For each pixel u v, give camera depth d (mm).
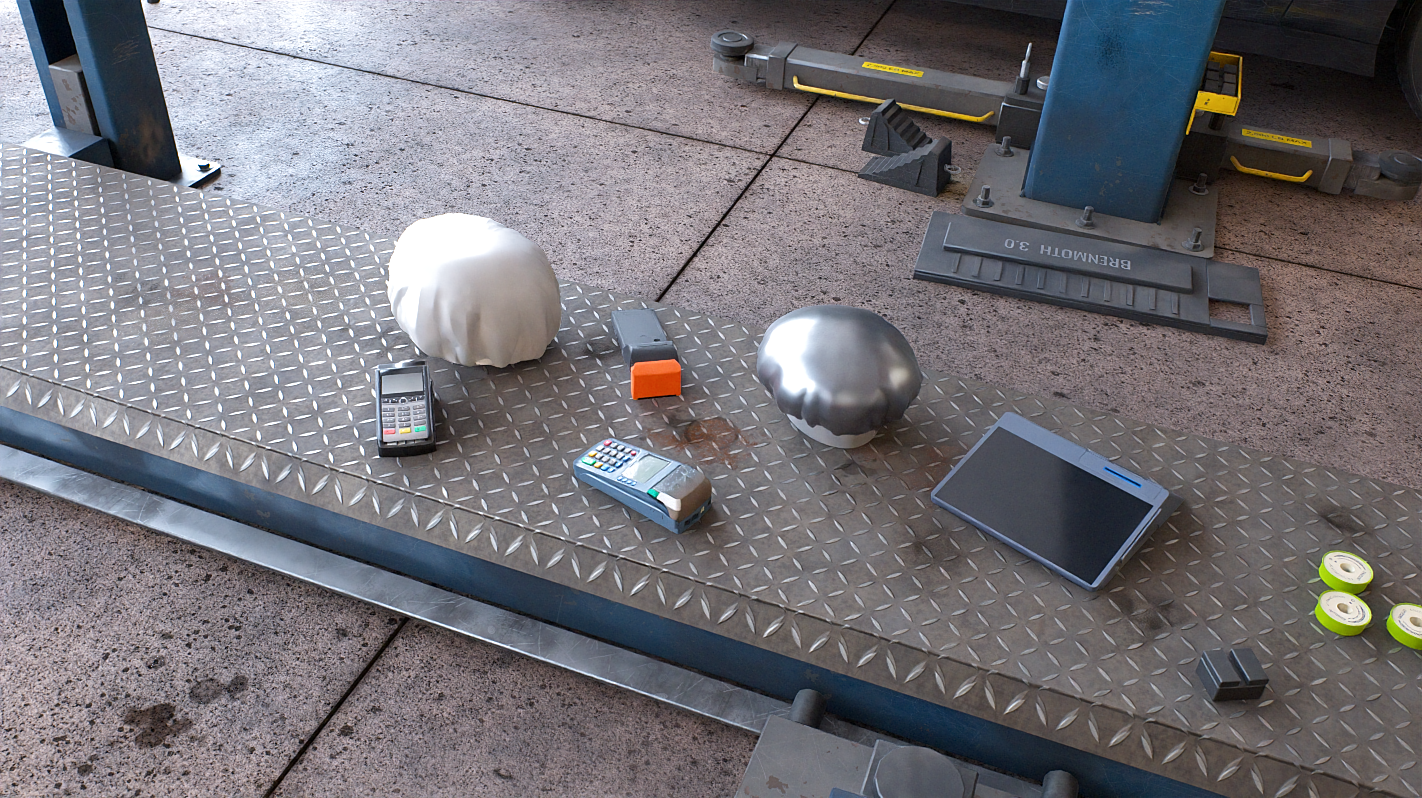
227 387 1843
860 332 1753
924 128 3143
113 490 1829
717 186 2824
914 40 3658
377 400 1742
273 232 2225
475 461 1731
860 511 1684
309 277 2106
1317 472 1801
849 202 2790
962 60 3543
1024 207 2770
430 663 1647
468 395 1855
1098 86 2605
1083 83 2613
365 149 2894
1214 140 2850
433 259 1830
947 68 3487
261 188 2713
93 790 1465
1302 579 1616
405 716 1575
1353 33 3058
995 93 3055
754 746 1562
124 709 1562
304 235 2221
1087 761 1451
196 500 1824
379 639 1677
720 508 1675
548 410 1835
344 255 2171
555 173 2839
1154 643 1511
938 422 1856
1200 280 2530
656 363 1852
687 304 2407
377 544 1721
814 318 1789
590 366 1931
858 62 3181
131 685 1594
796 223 2698
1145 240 2670
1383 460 2106
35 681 1592
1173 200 2834
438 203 2695
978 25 3791
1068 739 1441
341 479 1706
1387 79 3580
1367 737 1409
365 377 1880
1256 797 1386
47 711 1554
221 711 1567
